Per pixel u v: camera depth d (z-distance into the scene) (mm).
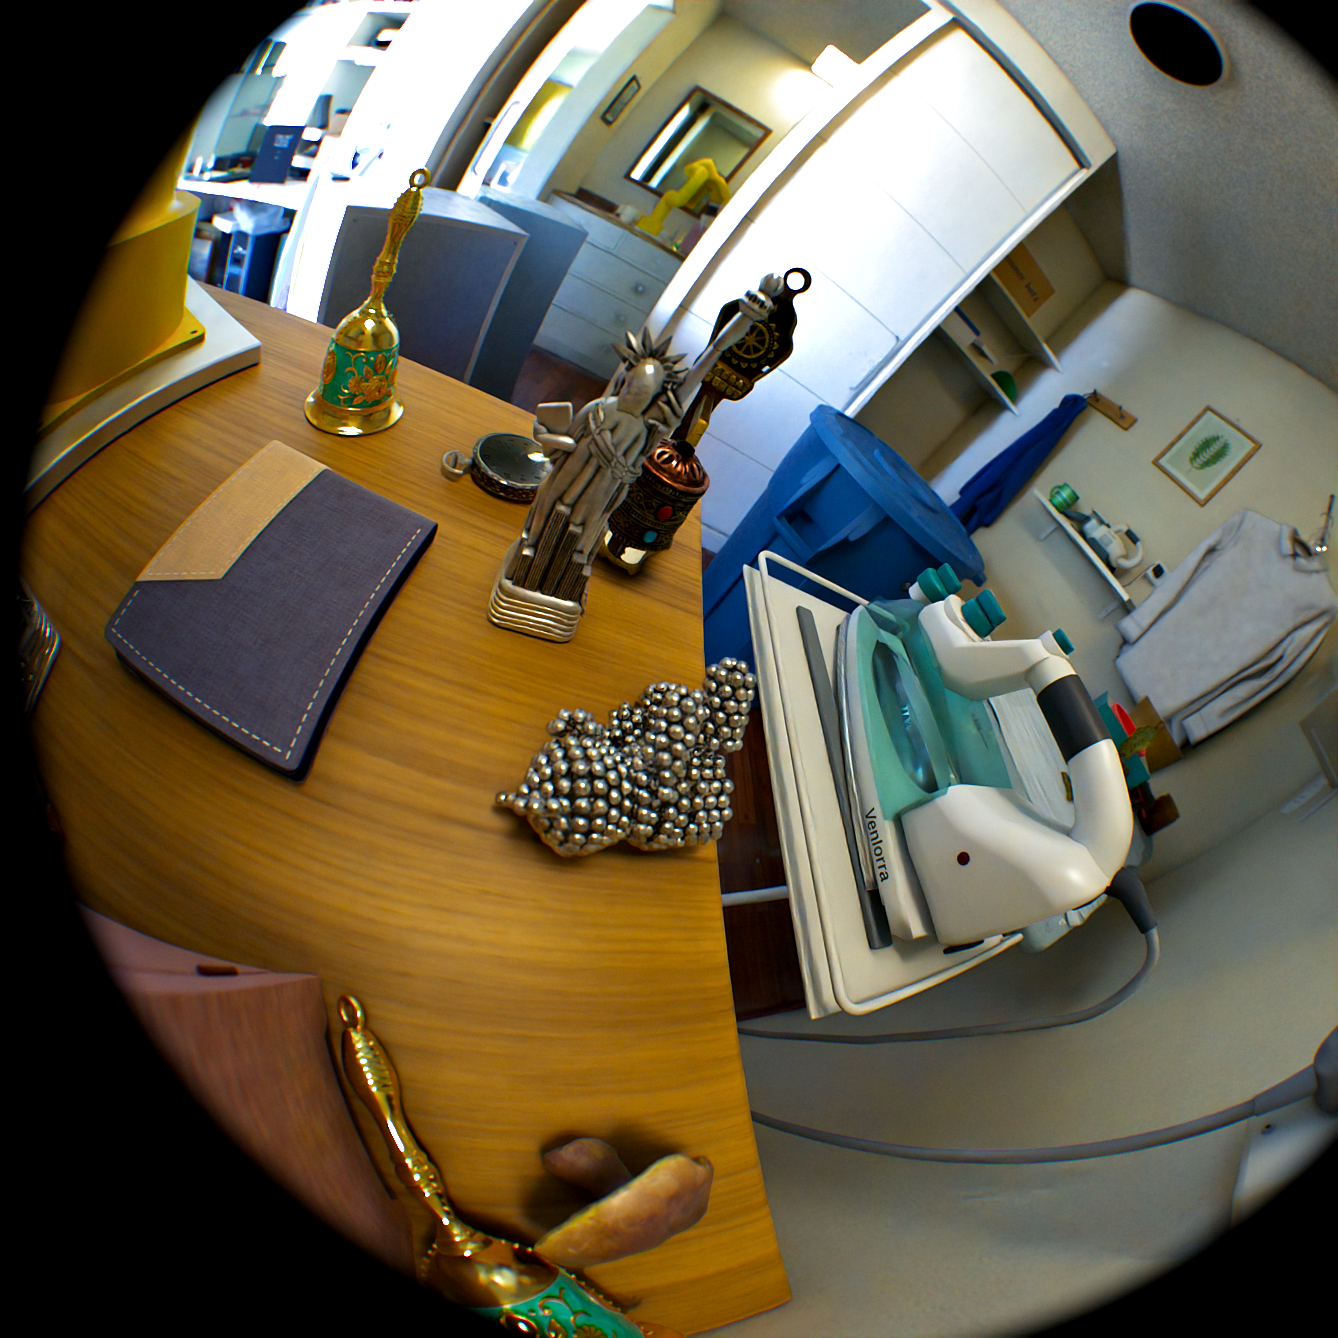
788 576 1183
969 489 1895
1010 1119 131
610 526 189
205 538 62
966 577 1111
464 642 138
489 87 483
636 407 115
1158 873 899
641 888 126
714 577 1390
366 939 61
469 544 163
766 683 300
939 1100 194
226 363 81
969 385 2121
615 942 108
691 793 164
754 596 358
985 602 293
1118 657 1141
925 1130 152
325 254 367
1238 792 790
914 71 654
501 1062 62
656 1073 83
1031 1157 60
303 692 77
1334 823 240
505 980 80
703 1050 96
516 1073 62
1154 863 924
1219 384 1086
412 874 82
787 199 995
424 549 144
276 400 112
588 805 100
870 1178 107
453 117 487
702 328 1279
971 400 2190
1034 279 1454
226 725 53
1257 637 784
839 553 1081
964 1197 69
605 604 197
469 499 176
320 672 84
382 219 398
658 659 198
